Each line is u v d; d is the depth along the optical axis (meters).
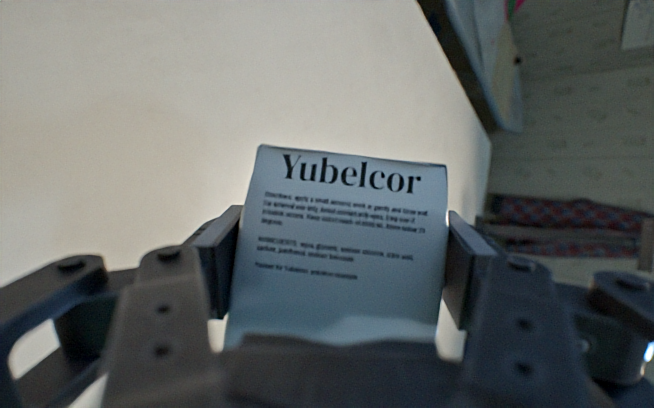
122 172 0.222
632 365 0.065
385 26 0.476
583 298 0.070
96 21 0.204
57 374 0.068
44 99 0.188
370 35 0.447
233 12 0.280
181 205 0.256
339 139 0.409
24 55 0.180
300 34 0.343
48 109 0.190
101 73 0.208
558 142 1.555
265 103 0.314
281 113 0.331
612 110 1.460
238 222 0.101
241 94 0.292
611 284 0.066
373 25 0.451
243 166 0.299
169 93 0.243
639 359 0.064
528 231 0.878
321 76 0.374
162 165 0.242
